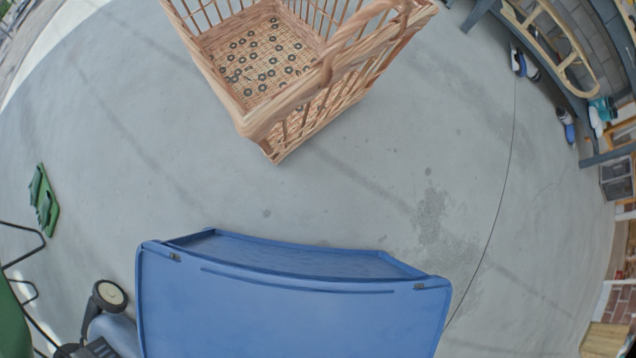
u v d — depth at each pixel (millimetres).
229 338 253
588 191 709
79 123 644
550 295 508
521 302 522
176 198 608
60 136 618
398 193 654
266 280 290
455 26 908
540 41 714
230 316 267
